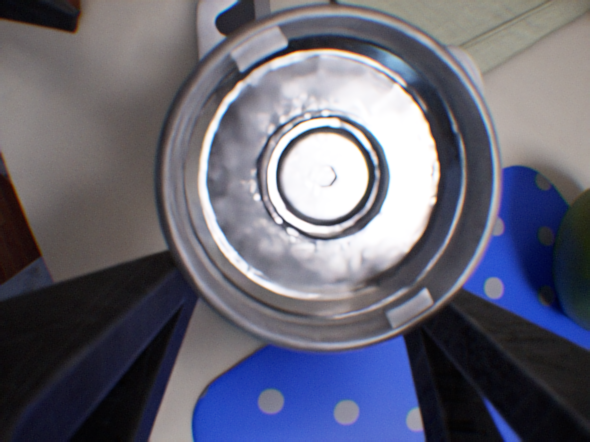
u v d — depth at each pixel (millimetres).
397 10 243
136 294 67
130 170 205
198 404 171
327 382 178
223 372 178
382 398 177
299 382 177
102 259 190
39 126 211
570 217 170
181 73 226
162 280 75
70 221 195
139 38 233
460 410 80
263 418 171
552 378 53
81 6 241
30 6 78
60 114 214
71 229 194
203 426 169
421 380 90
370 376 180
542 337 66
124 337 60
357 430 172
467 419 78
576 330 190
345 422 173
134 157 208
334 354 182
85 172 204
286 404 174
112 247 192
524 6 259
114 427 70
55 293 61
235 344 182
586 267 154
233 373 177
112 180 203
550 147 226
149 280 74
